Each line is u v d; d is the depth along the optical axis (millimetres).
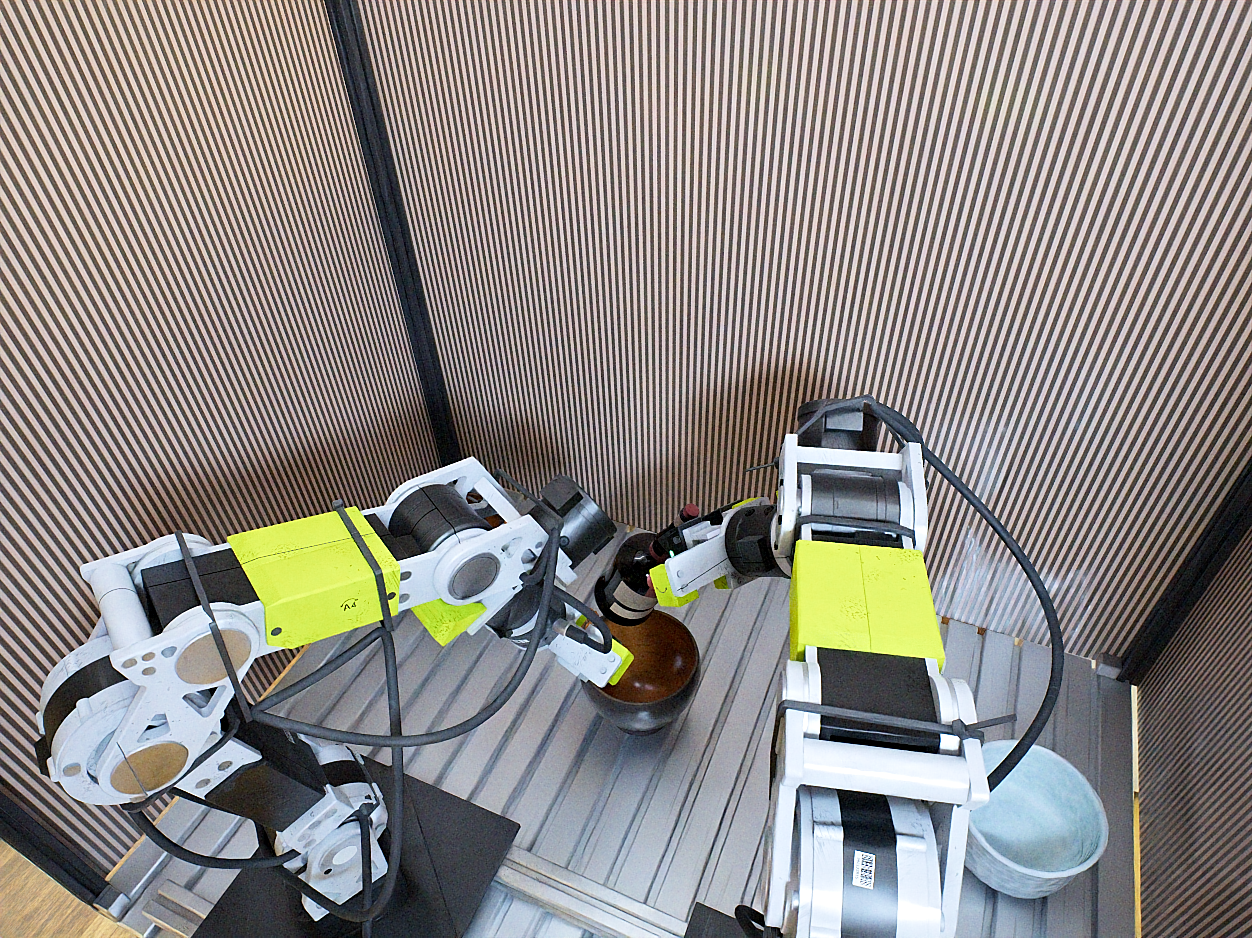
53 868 663
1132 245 600
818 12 586
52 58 529
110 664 433
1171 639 786
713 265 753
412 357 973
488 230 832
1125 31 522
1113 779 775
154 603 420
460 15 697
